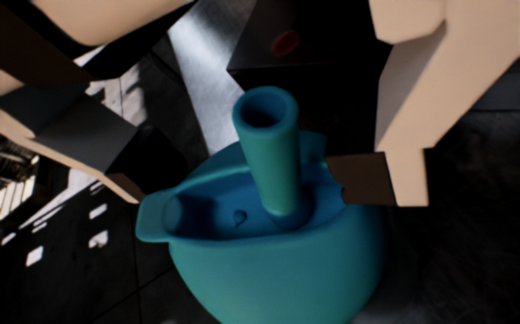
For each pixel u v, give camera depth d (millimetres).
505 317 130
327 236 61
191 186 77
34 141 72
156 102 2091
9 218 2254
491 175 155
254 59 217
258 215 78
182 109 1881
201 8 423
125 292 1430
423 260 154
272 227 75
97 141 80
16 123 66
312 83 206
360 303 66
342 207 70
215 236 80
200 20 408
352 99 52
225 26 365
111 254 1609
